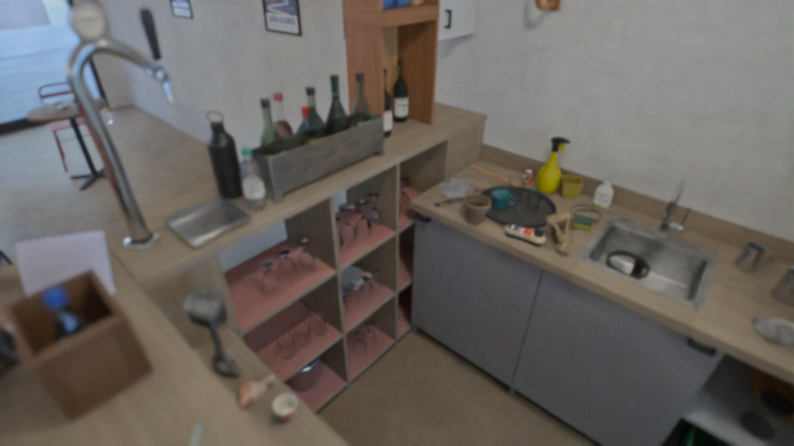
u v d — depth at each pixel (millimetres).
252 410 1091
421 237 1988
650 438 1554
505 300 1783
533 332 1748
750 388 1544
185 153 4587
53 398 679
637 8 1518
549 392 1827
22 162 4417
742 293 1370
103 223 3382
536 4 1592
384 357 2267
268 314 1470
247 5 3172
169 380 804
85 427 716
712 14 1376
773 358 1140
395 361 2245
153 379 805
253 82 3566
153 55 989
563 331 1636
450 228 1832
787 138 1372
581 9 1649
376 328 2389
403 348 2320
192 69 4283
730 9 1338
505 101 2051
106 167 1046
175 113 5111
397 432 1903
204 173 4162
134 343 763
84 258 992
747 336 1210
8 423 718
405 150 1756
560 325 1634
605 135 1791
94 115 976
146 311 961
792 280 1289
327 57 2799
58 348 658
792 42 1268
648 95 1614
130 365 778
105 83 5822
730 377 1588
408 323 2420
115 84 5924
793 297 1297
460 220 1755
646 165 1725
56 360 661
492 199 1897
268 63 3298
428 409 2003
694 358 1311
